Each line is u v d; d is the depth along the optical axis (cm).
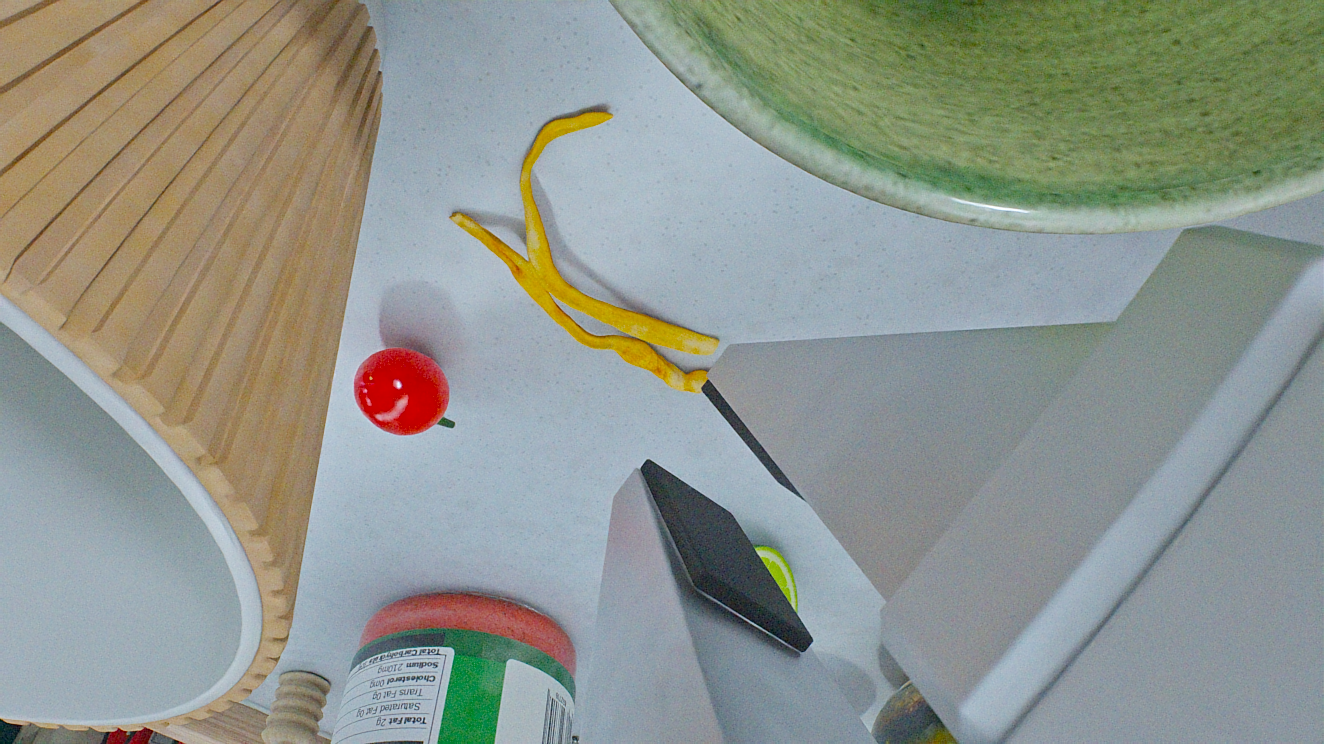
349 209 12.2
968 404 6.2
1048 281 19.4
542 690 28.1
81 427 14.2
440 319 20.9
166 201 7.7
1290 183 9.2
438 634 27.9
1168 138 10.2
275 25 10.6
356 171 12.4
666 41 8.5
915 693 28.1
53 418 14.1
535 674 28.2
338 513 26.7
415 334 21.3
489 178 18.1
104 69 7.5
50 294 6.0
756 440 9.6
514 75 16.4
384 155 17.8
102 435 14.1
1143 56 11.3
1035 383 5.7
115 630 12.0
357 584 29.6
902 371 7.3
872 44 11.4
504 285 20.1
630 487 11.6
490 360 21.8
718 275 19.6
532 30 15.8
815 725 7.8
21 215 6.0
